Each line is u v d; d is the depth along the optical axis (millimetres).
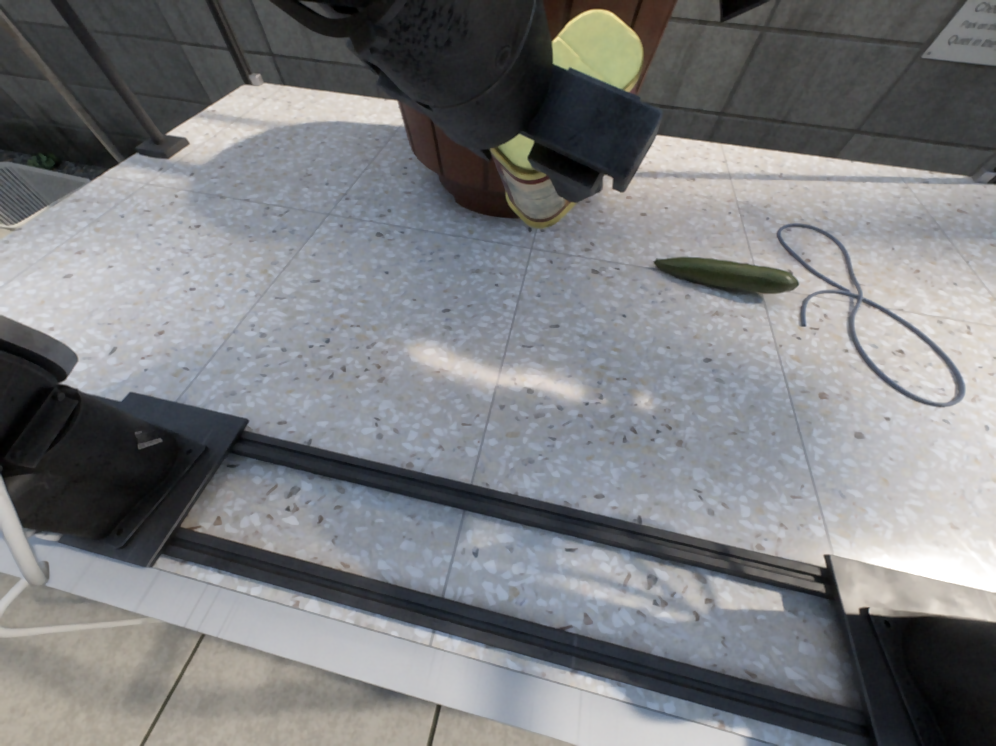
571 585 287
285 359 398
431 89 110
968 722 211
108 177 584
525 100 132
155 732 752
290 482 325
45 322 417
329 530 304
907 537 314
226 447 314
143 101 1545
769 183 634
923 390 400
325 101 764
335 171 614
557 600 281
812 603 285
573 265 499
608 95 136
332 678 807
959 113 984
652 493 329
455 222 545
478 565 293
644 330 437
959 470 350
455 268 488
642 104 133
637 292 473
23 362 207
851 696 254
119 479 261
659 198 597
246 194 569
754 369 409
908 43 905
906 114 1011
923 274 510
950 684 217
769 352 424
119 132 1710
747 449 355
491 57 104
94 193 558
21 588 248
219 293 450
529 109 139
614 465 342
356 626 271
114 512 268
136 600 275
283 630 268
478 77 108
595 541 300
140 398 338
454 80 107
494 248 514
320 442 346
